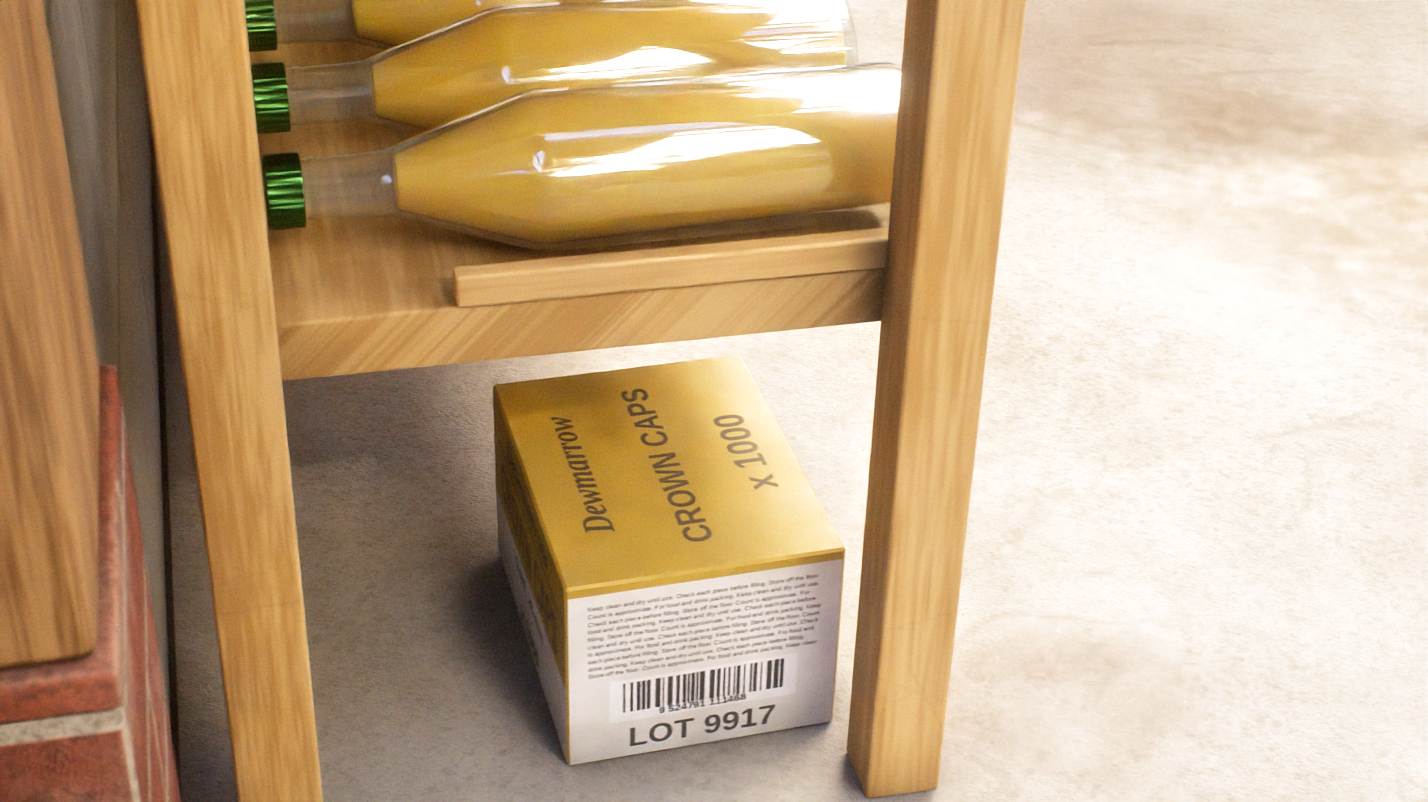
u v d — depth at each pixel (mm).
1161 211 1700
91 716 712
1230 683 1211
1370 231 1681
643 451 1178
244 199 854
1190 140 1812
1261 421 1444
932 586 1052
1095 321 1551
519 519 1194
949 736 1167
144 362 1287
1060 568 1298
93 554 729
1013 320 1549
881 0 2057
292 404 1429
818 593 1119
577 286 957
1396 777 1149
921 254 945
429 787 1122
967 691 1199
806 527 1123
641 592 1086
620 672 1111
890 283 985
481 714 1172
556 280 953
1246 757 1159
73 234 791
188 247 860
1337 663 1229
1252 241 1661
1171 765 1152
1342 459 1407
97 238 983
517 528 1206
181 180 843
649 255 963
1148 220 1686
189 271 866
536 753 1146
